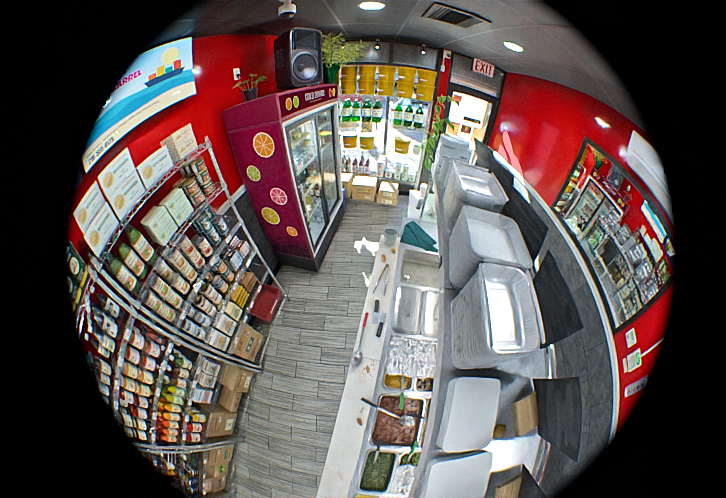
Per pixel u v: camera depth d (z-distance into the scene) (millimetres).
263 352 1565
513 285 399
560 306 310
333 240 2734
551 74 630
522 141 1721
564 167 1135
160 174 446
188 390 649
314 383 1548
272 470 812
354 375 890
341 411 756
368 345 1003
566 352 1025
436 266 1544
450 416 318
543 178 1503
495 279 413
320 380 1574
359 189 2941
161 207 519
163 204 534
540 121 1275
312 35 799
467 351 350
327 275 2361
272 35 801
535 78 1003
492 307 370
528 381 373
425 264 1553
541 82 948
